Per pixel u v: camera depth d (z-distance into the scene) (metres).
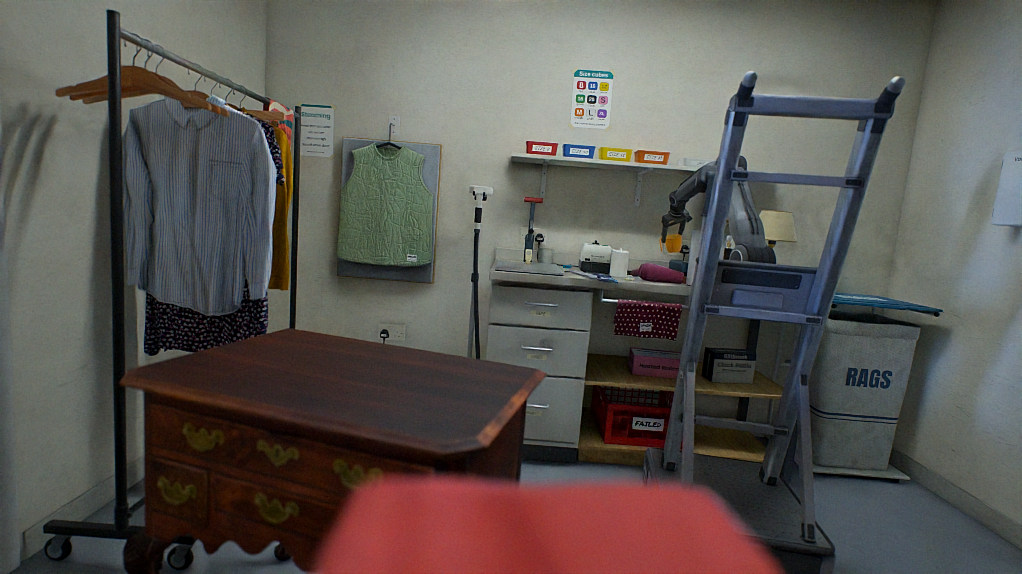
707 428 2.706
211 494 1.058
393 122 2.713
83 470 1.712
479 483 0.347
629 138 2.721
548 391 2.297
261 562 1.586
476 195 2.586
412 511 0.298
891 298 2.782
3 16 1.336
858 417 2.458
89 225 1.658
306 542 0.999
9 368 1.412
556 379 2.290
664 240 2.617
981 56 2.348
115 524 1.496
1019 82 2.156
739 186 1.917
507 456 1.209
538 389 2.296
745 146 2.723
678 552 0.285
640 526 0.306
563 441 2.366
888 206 2.759
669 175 2.744
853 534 2.004
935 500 2.332
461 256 2.803
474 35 2.660
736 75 2.679
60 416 1.606
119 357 1.440
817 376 2.500
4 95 1.355
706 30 2.652
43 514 1.573
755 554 0.283
